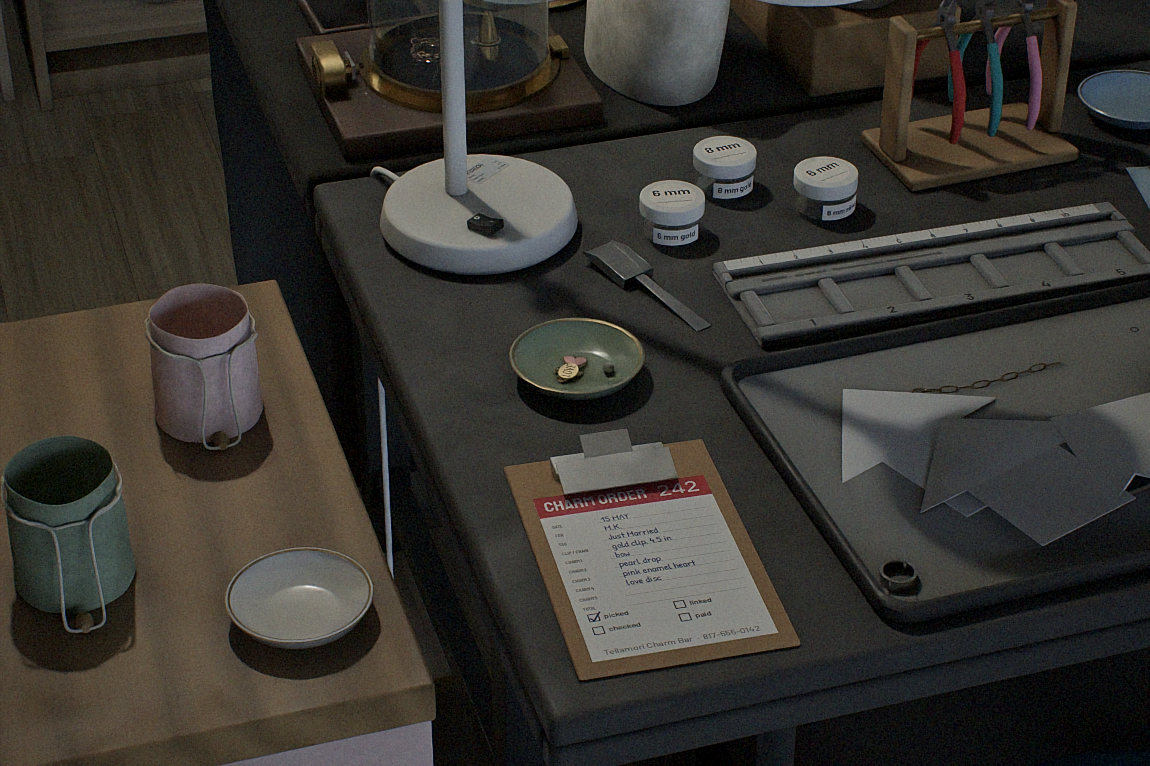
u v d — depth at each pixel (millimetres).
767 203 1650
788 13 1796
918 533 1329
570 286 1557
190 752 1256
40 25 3582
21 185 3469
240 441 1474
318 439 1476
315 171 1687
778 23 1820
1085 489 1339
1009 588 1278
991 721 2511
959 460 1380
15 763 1231
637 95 1775
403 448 2660
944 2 1636
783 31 1813
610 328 1486
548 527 1333
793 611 1278
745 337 1506
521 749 2164
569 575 1297
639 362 1450
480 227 1563
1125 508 1350
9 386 1524
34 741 1245
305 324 2656
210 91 3725
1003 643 1276
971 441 1394
